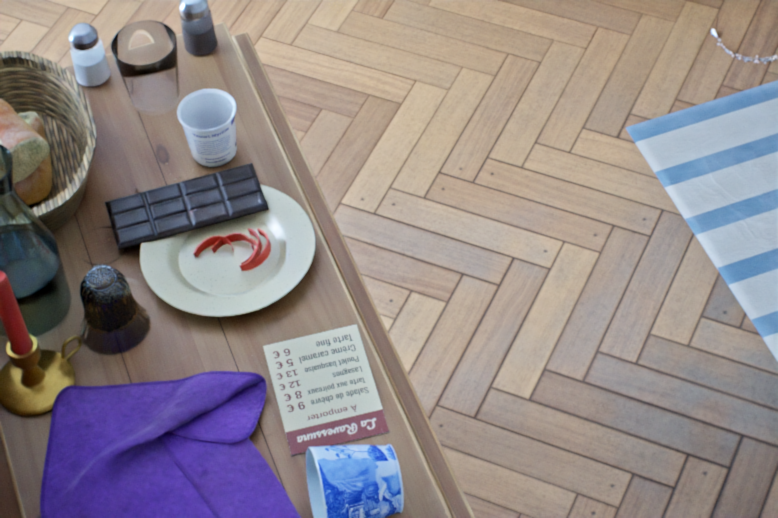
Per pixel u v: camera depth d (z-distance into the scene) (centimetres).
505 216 282.1
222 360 173.3
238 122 195.3
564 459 250.8
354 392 169.7
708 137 290.9
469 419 256.2
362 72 305.9
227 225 184.5
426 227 281.3
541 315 268.3
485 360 263.1
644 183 285.3
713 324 265.5
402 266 276.2
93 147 183.5
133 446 164.3
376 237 280.4
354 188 287.8
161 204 184.5
